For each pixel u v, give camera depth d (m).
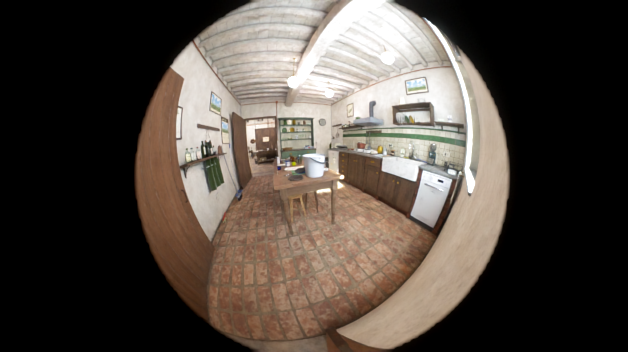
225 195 1.827
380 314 0.172
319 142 4.577
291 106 3.721
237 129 2.520
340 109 3.766
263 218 1.671
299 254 1.083
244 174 3.041
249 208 1.917
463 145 0.812
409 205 1.462
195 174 0.935
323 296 0.624
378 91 2.140
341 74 1.980
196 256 0.484
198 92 0.704
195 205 0.848
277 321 0.341
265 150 6.274
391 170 1.710
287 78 2.139
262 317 0.339
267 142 6.343
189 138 0.772
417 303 0.065
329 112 4.367
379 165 1.988
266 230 1.417
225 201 1.777
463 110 0.627
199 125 0.945
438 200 0.992
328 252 1.112
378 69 1.555
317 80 2.426
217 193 1.513
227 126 2.053
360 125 2.845
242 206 1.959
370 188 2.302
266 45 0.893
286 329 0.280
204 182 1.147
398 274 0.703
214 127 1.421
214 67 0.806
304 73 1.636
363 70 1.797
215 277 0.529
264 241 1.218
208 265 0.596
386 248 1.061
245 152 3.300
